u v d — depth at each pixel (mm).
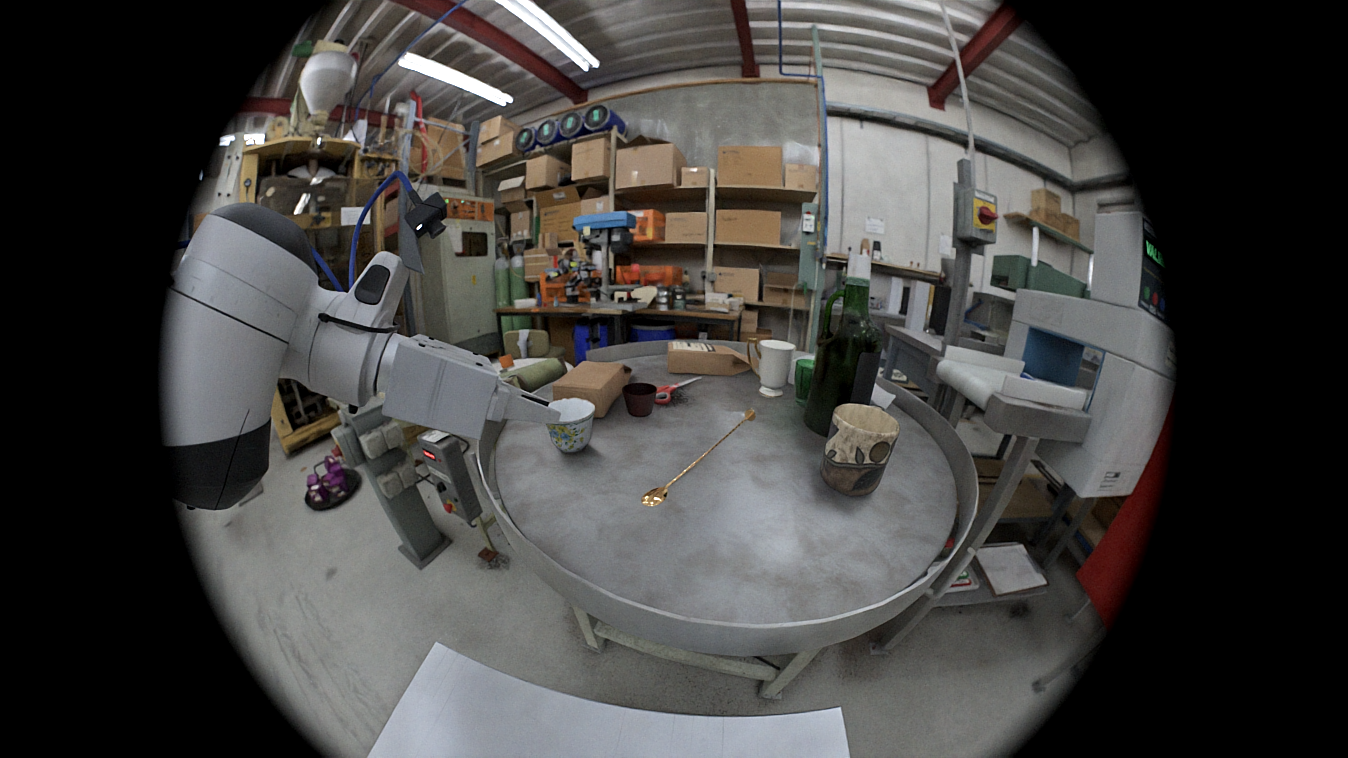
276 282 76
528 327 3353
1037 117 1025
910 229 2365
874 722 399
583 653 685
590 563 272
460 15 1042
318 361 134
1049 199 1324
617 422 562
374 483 753
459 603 758
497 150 2763
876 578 234
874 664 572
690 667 661
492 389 215
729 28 1671
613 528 320
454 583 828
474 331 3095
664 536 312
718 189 2493
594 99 2840
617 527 322
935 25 839
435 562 890
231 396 55
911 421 562
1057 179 1238
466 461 1557
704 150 2767
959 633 553
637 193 2724
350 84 879
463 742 105
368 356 167
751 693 569
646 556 285
